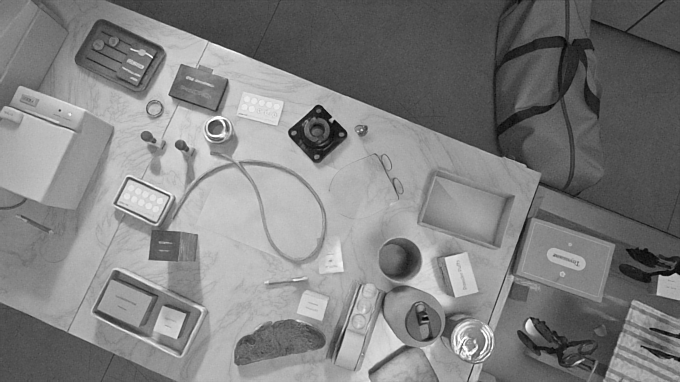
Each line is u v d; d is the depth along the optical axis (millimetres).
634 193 1884
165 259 847
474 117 1936
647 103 1940
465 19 2001
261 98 992
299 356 915
